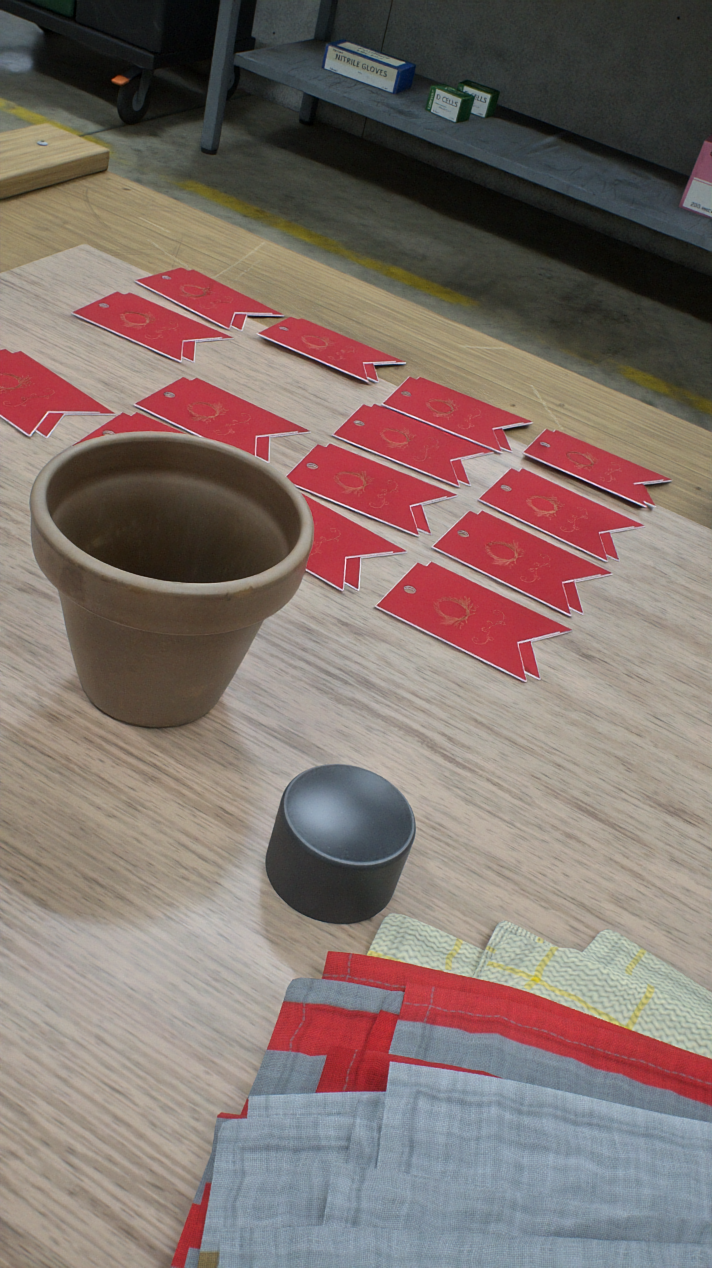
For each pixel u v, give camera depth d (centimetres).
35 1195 35.8
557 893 49.7
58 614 56.5
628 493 77.1
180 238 95.3
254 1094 39.1
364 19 361.4
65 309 80.9
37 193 96.1
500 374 88.7
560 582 67.7
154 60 325.9
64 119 332.0
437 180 362.8
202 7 333.7
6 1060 38.9
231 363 80.1
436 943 45.4
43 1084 38.5
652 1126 36.1
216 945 44.1
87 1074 39.1
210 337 81.8
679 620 67.7
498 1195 33.8
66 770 49.1
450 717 56.9
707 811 55.7
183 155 330.5
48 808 47.3
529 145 321.9
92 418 70.8
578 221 359.6
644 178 321.5
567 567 69.0
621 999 43.0
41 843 45.9
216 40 317.9
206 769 50.8
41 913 43.5
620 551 72.2
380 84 332.4
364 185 344.3
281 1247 33.0
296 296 91.5
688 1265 33.0
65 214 94.0
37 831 46.3
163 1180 37.0
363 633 60.5
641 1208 34.4
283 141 359.4
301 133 369.5
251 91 390.1
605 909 49.6
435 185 358.6
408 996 41.0
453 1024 39.8
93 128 331.5
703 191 302.8
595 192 301.4
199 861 46.9
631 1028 42.3
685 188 322.7
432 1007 40.5
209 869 46.7
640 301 320.1
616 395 90.3
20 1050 39.3
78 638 48.8
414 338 90.3
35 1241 34.8
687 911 50.5
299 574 47.8
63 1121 37.7
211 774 50.7
